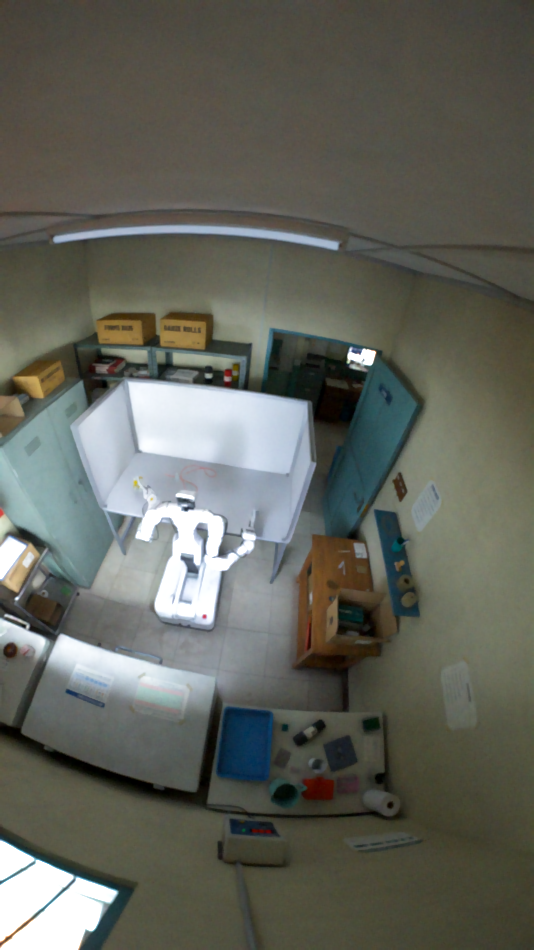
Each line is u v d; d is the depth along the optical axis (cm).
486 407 112.6
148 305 231.7
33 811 45.0
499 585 89.9
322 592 201.0
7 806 40.5
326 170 28.3
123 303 230.6
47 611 199.9
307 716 136.3
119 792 90.6
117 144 20.7
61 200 44.3
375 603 176.6
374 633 167.4
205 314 231.3
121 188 42.5
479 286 110.8
